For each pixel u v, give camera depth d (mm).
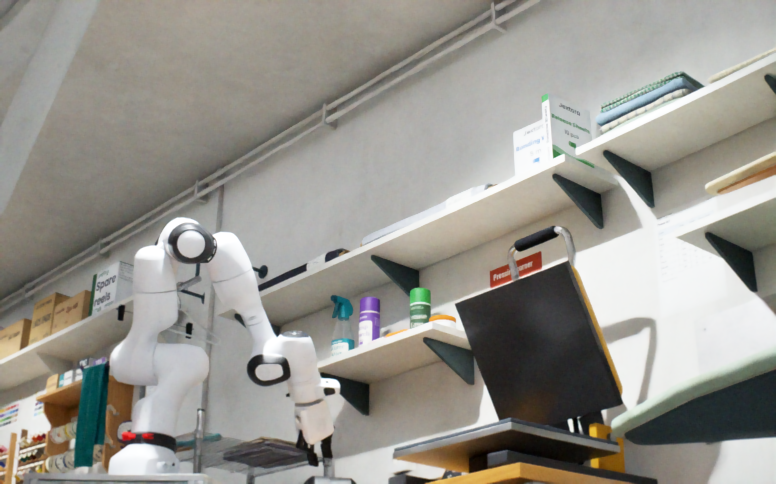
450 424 3284
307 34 4039
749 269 2684
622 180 3160
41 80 691
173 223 2773
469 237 3445
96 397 3875
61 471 4856
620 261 3048
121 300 4767
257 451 3510
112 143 4725
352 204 4090
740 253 2684
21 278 6067
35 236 5568
